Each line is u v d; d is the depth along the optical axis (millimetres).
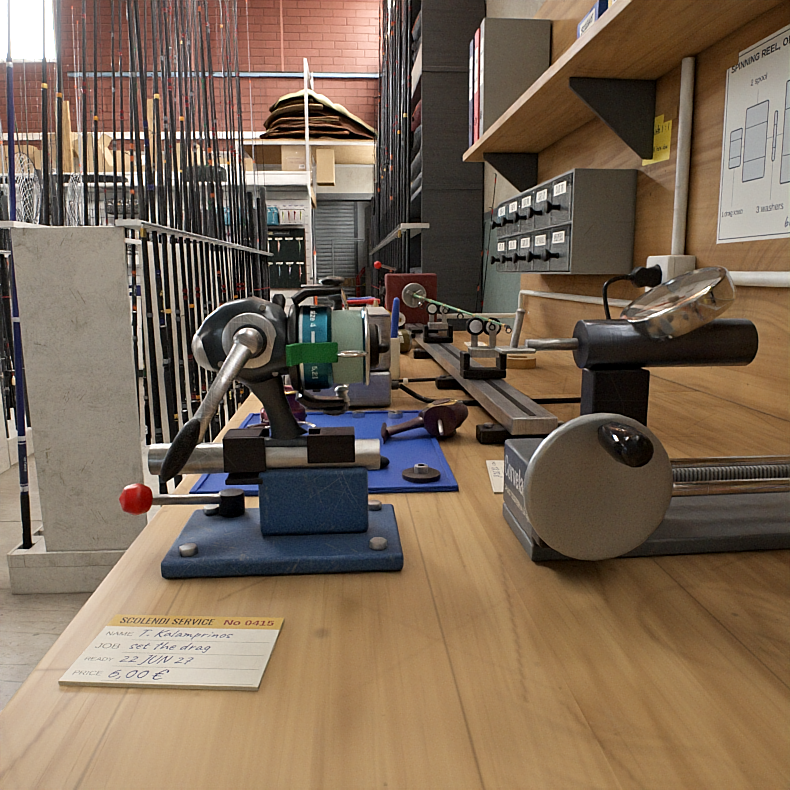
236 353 368
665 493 353
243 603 355
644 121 1089
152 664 295
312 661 301
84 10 2480
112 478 2160
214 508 453
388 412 798
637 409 419
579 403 890
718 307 386
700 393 957
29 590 2197
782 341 780
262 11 8305
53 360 2076
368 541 408
